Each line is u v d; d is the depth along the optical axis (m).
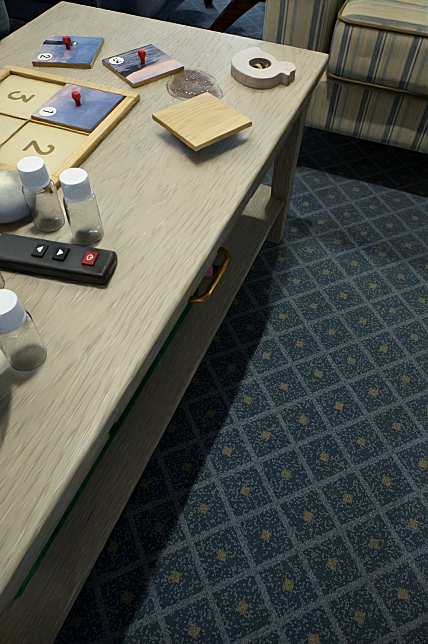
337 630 0.745
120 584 0.780
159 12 1.645
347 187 1.391
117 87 0.835
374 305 1.131
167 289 0.562
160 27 0.979
